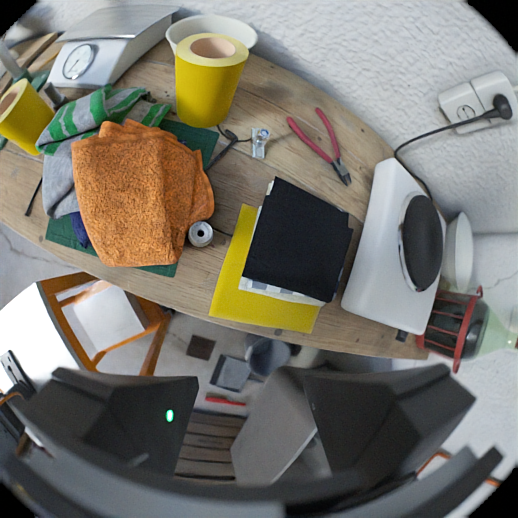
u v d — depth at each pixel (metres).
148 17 0.123
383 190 0.279
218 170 0.253
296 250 0.275
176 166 0.205
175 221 0.209
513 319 0.208
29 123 0.106
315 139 0.294
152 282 0.237
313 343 0.308
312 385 0.098
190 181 0.222
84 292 0.733
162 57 0.210
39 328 0.191
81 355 0.237
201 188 0.242
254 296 0.274
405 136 0.315
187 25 0.160
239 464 0.476
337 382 0.068
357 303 0.262
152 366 0.480
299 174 0.287
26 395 0.144
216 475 0.580
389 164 0.276
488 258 0.355
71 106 0.127
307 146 0.290
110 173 0.149
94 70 0.150
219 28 0.185
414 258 0.267
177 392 0.078
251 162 0.265
